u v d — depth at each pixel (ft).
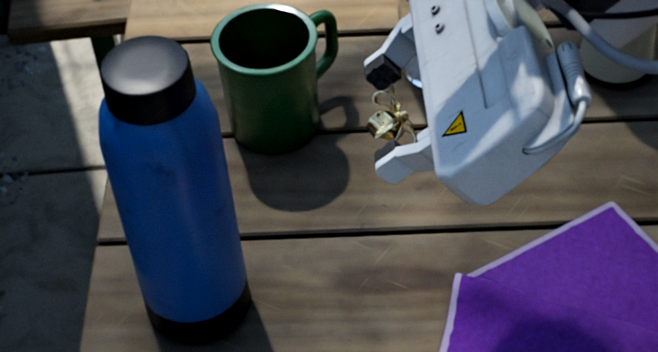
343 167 3.323
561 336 2.896
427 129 2.348
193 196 2.595
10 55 7.311
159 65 2.455
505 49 2.266
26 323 6.051
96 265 3.146
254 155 3.368
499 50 2.278
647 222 3.166
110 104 2.463
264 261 3.128
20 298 6.152
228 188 2.713
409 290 3.046
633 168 3.270
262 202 3.257
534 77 2.173
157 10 3.783
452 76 2.335
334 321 2.997
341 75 3.561
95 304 3.066
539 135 2.154
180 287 2.796
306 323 2.998
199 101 2.524
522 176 2.213
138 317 3.034
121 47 2.495
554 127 2.138
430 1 2.517
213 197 2.646
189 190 2.577
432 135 2.288
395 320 2.990
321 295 3.050
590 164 3.286
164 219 2.621
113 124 2.493
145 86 2.418
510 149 2.169
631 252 3.083
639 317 2.956
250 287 3.077
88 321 3.034
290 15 3.283
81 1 5.356
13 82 7.147
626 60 1.933
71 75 7.178
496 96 2.229
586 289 3.016
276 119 3.260
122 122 2.480
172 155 2.497
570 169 3.278
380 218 3.202
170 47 2.488
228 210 2.735
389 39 2.604
